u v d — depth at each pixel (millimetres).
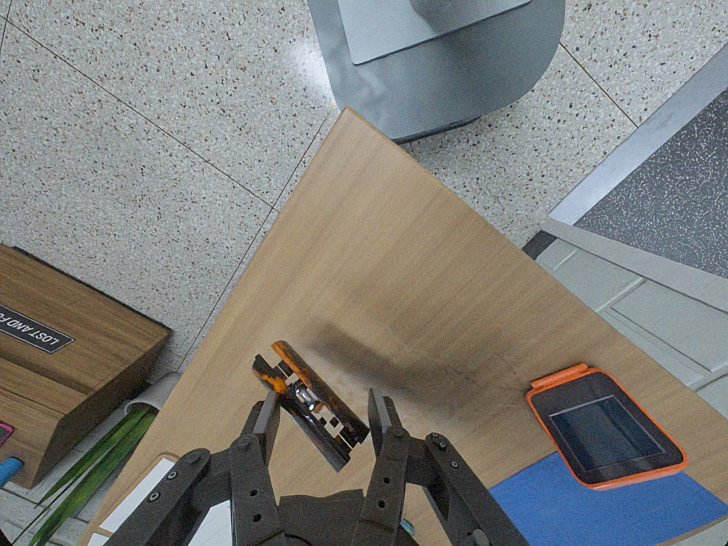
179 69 825
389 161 197
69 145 930
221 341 269
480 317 243
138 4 772
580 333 244
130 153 928
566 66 772
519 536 88
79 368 904
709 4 711
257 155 908
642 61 762
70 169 961
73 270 1120
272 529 81
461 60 536
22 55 837
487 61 534
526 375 266
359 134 191
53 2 782
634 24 733
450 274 228
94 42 813
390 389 282
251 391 294
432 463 118
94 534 426
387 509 89
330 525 89
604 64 767
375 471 102
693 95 783
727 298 449
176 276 1106
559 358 256
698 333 461
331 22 524
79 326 993
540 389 260
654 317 522
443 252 221
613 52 757
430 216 210
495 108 564
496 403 282
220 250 1050
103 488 1023
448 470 110
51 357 884
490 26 514
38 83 863
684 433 283
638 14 726
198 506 107
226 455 118
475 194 920
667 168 860
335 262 230
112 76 843
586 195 898
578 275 716
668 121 809
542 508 344
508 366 262
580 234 776
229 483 112
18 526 859
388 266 228
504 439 302
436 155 879
